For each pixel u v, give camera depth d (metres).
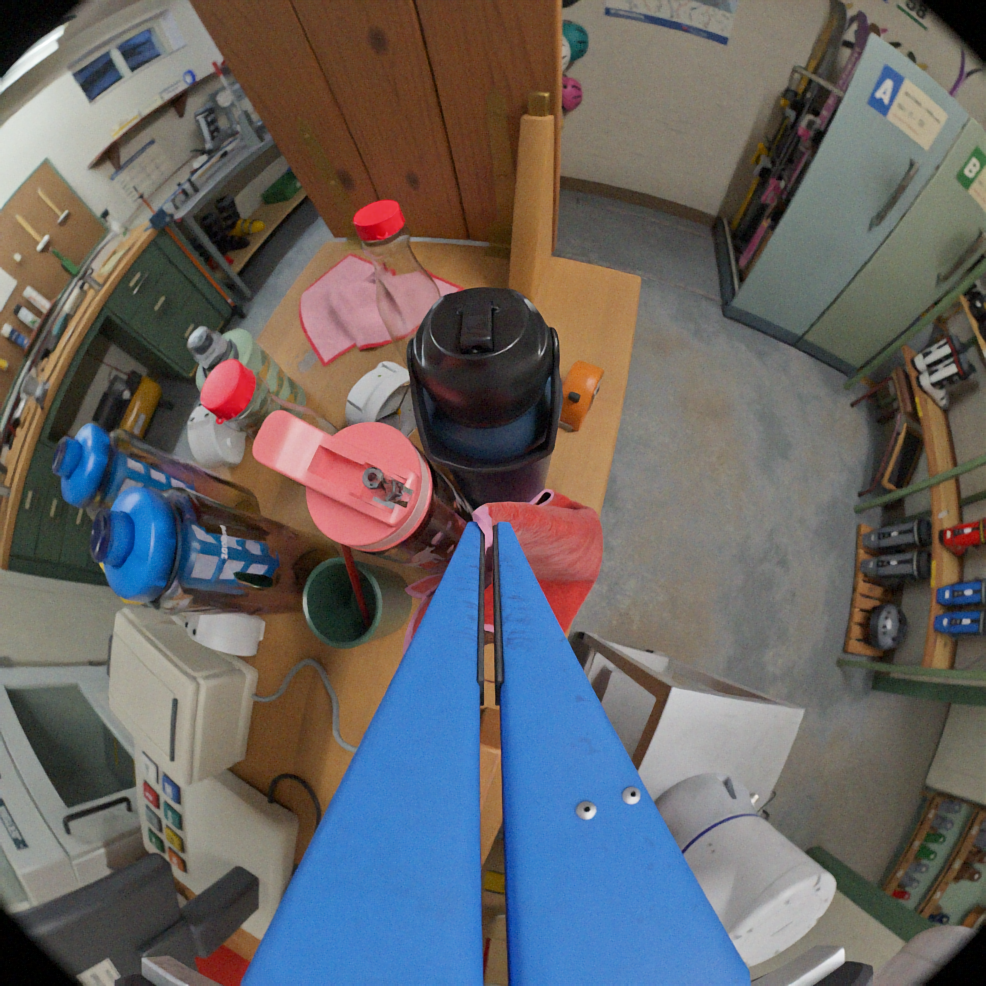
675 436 1.399
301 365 0.459
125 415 1.319
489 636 0.357
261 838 0.245
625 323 0.446
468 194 0.402
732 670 1.142
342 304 0.453
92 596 0.970
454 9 0.129
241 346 0.305
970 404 0.678
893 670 0.740
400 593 0.333
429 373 0.161
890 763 0.846
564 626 0.344
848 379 1.438
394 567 0.380
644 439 1.403
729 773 0.399
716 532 1.288
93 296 0.838
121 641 0.246
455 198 0.414
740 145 1.122
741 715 0.425
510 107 0.252
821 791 0.903
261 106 0.229
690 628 1.203
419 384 0.186
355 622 0.349
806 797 0.911
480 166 0.349
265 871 0.228
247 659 0.358
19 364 0.650
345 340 0.463
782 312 1.325
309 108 0.250
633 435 1.410
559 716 0.059
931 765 0.725
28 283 0.525
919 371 0.878
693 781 0.391
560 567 0.246
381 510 0.169
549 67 0.191
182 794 0.255
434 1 0.118
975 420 0.652
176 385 1.686
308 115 0.262
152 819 0.228
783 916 0.114
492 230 0.466
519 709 0.060
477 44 0.172
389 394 0.333
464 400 0.162
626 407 1.443
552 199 0.375
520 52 0.178
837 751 0.954
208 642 0.283
